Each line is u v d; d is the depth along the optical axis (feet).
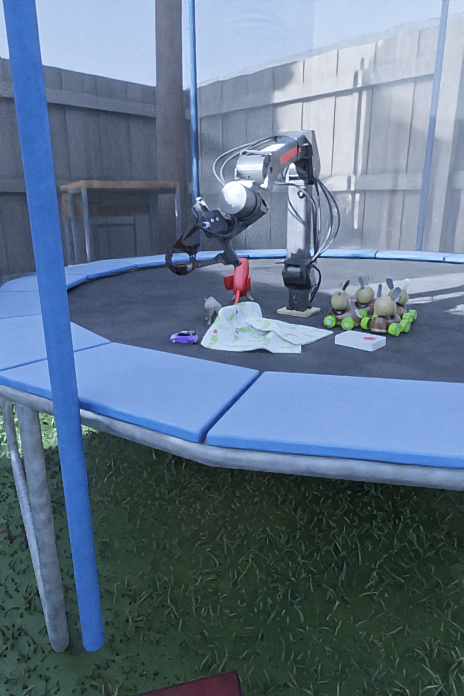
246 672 3.115
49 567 2.888
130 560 4.089
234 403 2.281
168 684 3.039
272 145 3.539
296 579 3.844
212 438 1.906
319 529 4.466
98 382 2.435
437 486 1.838
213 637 3.339
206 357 3.158
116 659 3.206
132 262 7.192
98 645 2.538
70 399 2.118
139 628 3.438
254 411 2.093
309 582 3.847
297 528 4.480
